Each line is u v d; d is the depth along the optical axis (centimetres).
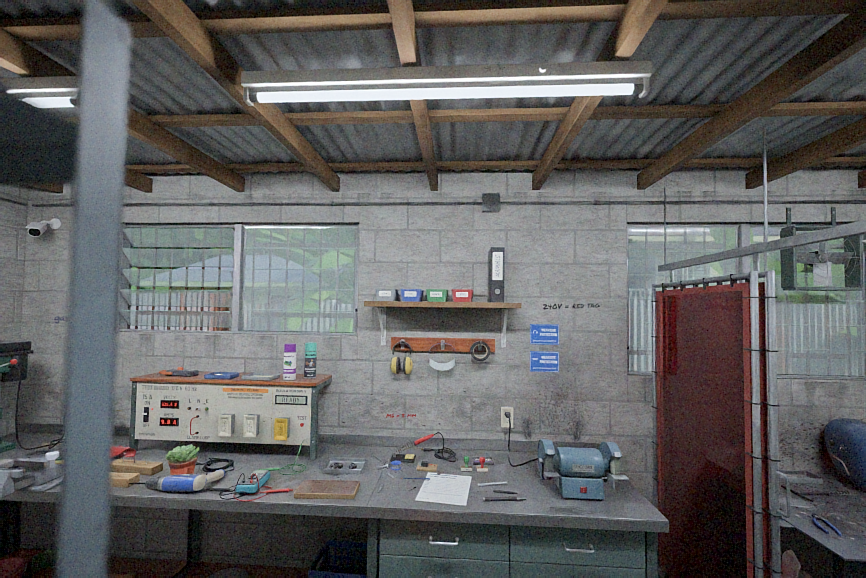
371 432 226.8
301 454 209.9
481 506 156.8
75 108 163.0
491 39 119.0
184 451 175.6
